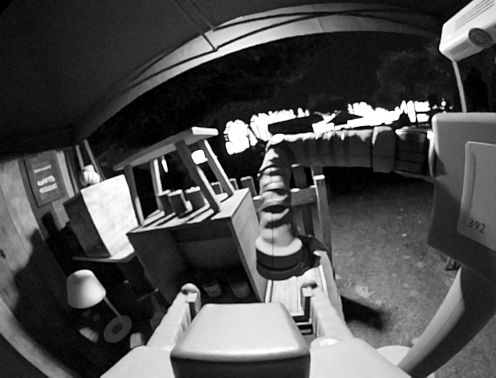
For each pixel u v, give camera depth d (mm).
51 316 518
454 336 172
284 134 16396
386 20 479
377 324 885
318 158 429
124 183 863
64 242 812
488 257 119
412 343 626
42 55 284
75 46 385
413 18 417
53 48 301
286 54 4205
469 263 158
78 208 764
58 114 740
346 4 503
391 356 605
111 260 681
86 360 591
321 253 882
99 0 234
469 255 159
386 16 476
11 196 430
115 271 969
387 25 502
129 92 862
